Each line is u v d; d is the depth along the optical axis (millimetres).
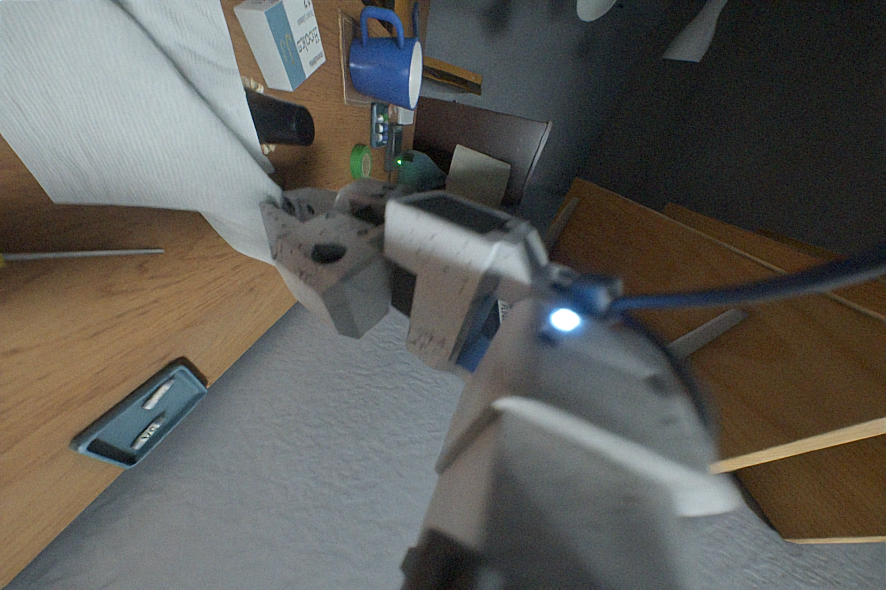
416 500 208
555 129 1627
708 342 174
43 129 87
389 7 1390
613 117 1496
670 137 1237
